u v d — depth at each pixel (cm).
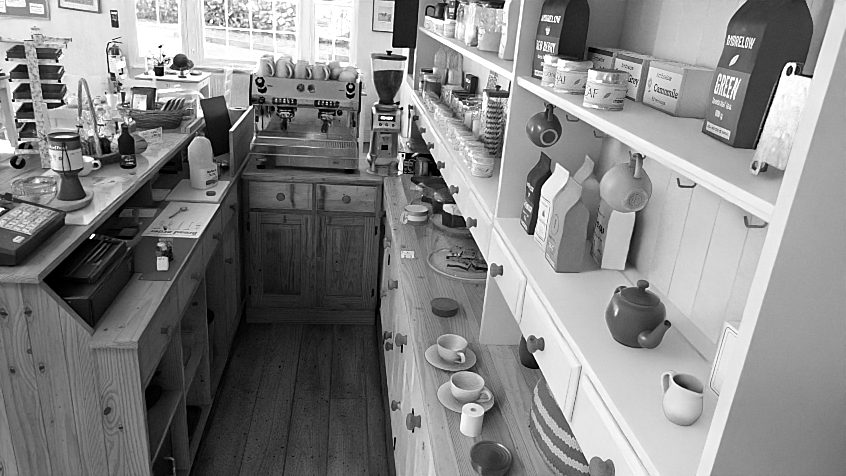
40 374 170.8
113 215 253.5
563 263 137.4
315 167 338.8
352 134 352.6
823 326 64.3
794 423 68.7
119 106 312.8
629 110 115.5
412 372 189.2
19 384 171.2
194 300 255.6
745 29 87.1
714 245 114.3
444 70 366.4
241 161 337.7
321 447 269.3
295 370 321.7
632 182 103.9
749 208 66.4
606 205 140.7
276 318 363.6
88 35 741.6
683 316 122.7
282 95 326.5
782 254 60.6
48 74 582.6
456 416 151.9
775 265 60.9
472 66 338.6
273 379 312.8
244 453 262.2
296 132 348.6
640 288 108.5
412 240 259.1
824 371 66.5
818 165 57.5
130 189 226.9
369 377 321.1
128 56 754.9
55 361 169.9
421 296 211.3
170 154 276.8
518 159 165.0
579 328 114.7
